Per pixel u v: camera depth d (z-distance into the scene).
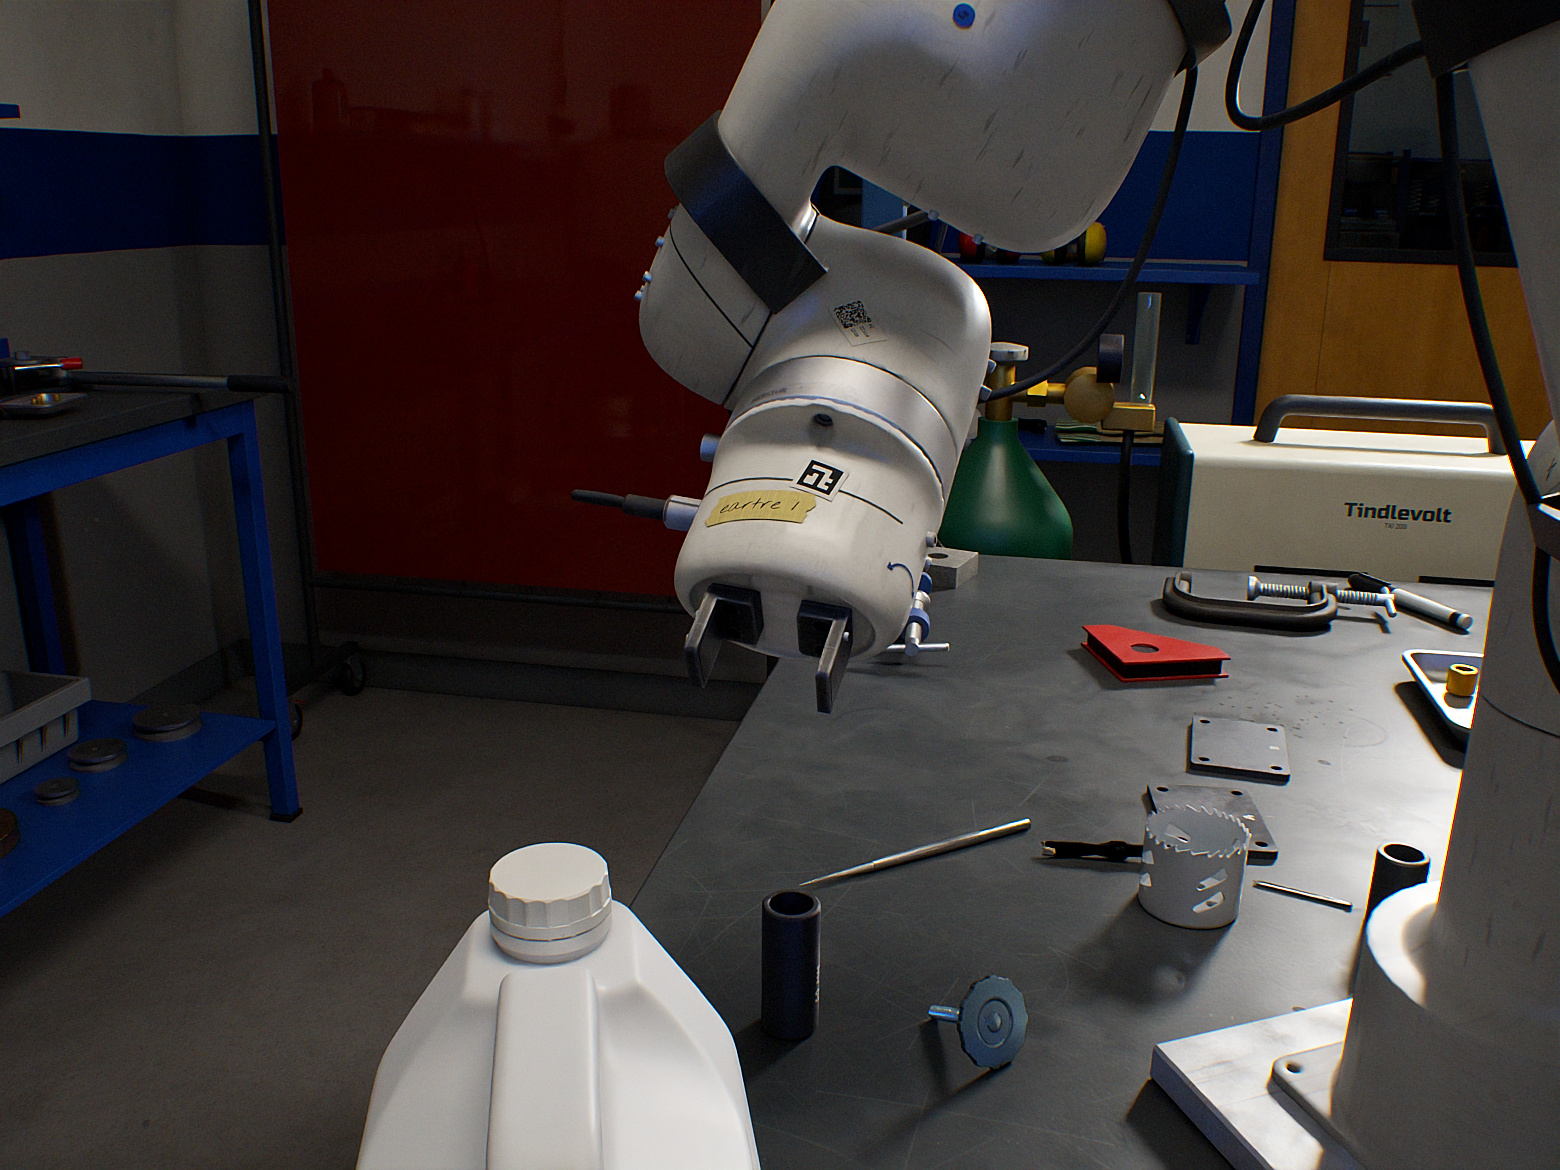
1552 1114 0.391
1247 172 2.493
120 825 2.060
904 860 0.691
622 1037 0.280
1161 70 0.389
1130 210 2.558
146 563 2.912
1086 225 0.420
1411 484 1.241
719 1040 0.302
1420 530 1.252
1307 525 1.273
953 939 0.622
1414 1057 0.423
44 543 2.595
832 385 0.398
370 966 2.074
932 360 0.418
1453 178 0.300
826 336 0.414
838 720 0.881
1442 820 0.742
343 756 2.848
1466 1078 0.406
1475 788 0.420
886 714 0.892
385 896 2.283
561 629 3.093
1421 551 1.258
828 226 0.434
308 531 3.159
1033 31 0.374
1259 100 2.450
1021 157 0.390
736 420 0.409
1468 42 0.272
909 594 0.386
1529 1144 0.397
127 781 2.215
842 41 0.380
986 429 1.393
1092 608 1.123
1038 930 0.630
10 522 2.480
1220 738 0.843
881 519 0.387
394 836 2.497
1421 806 0.759
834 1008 0.569
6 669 2.516
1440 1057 0.413
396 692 3.215
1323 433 1.402
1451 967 0.431
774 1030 0.547
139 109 2.768
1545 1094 0.391
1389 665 0.990
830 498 0.385
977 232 0.422
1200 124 2.485
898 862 0.689
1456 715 0.889
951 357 0.425
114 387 2.210
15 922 2.173
